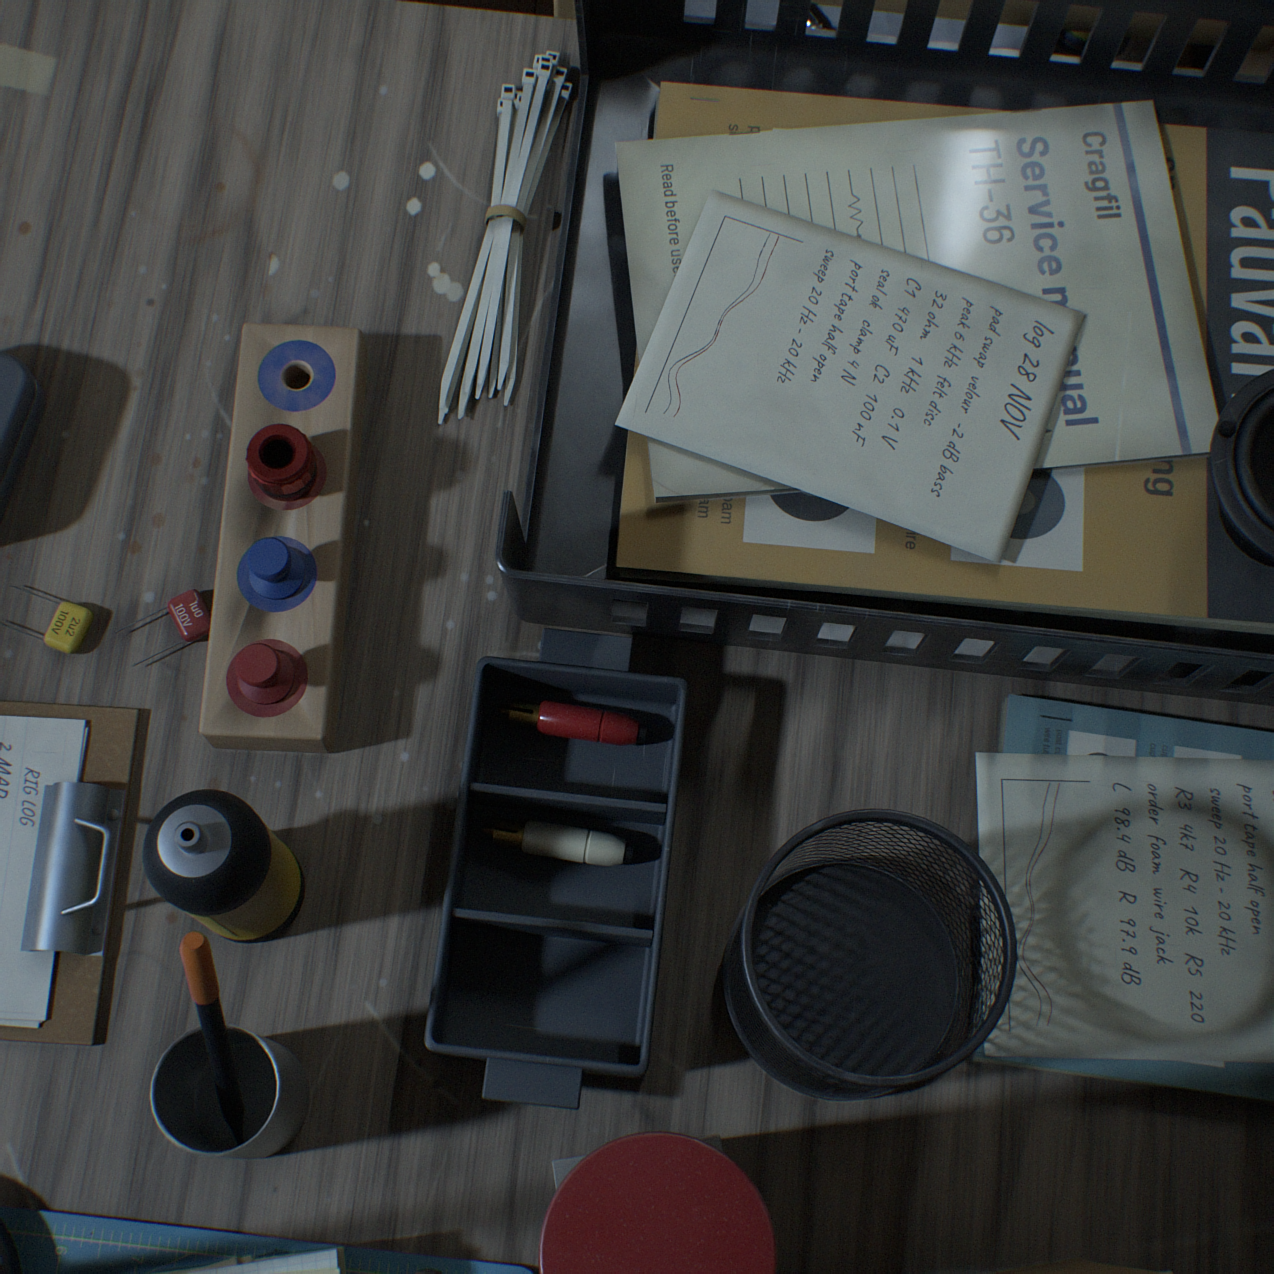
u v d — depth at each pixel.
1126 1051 0.633
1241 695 0.663
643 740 0.658
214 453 0.697
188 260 0.718
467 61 0.745
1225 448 0.639
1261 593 0.673
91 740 0.662
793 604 0.616
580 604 0.642
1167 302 0.701
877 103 0.726
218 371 0.706
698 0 1.173
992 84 0.742
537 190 0.730
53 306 0.712
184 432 0.699
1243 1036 0.635
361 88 0.741
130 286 0.715
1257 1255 0.624
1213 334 0.701
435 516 0.691
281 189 0.728
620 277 0.715
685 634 0.667
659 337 0.690
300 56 0.744
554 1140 0.630
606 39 0.743
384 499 0.693
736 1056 0.639
